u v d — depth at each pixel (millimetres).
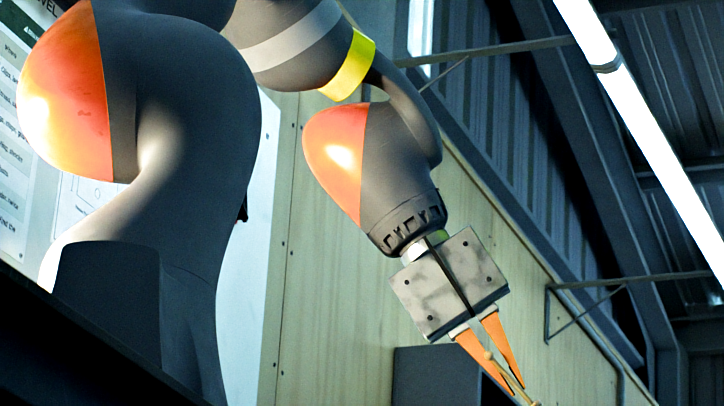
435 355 4032
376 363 3973
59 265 1656
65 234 1760
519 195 5950
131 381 1505
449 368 4007
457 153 4597
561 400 5264
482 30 5765
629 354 6875
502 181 5561
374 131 2272
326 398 3704
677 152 6709
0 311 1371
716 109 6498
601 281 5162
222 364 3205
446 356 4021
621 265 6738
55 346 1436
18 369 1396
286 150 3645
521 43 3952
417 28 5229
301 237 3669
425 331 2249
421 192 2271
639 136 4244
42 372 1427
